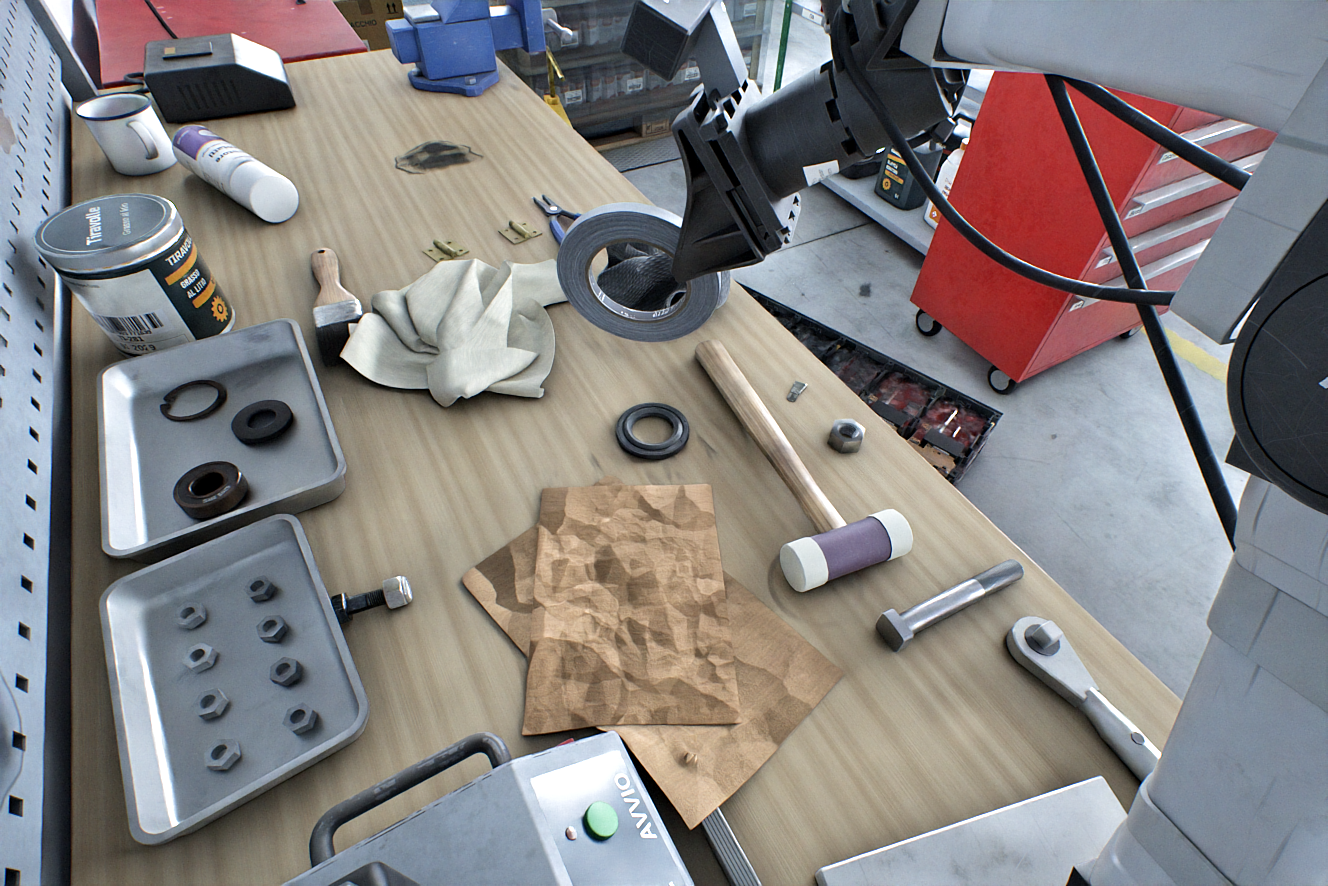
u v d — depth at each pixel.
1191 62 0.187
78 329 0.708
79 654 0.477
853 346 1.893
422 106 1.106
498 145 1.022
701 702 0.466
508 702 0.465
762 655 0.493
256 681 0.467
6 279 0.566
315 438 0.617
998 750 0.456
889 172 2.426
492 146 1.020
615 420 0.648
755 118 0.384
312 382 0.618
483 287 0.765
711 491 0.592
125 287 0.614
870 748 0.454
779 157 0.382
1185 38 0.187
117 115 0.924
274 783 0.415
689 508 0.579
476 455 0.612
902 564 0.551
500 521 0.565
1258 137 1.563
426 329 0.690
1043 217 1.606
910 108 0.346
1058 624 0.520
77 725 0.445
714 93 0.375
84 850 0.399
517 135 1.047
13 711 0.368
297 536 0.513
